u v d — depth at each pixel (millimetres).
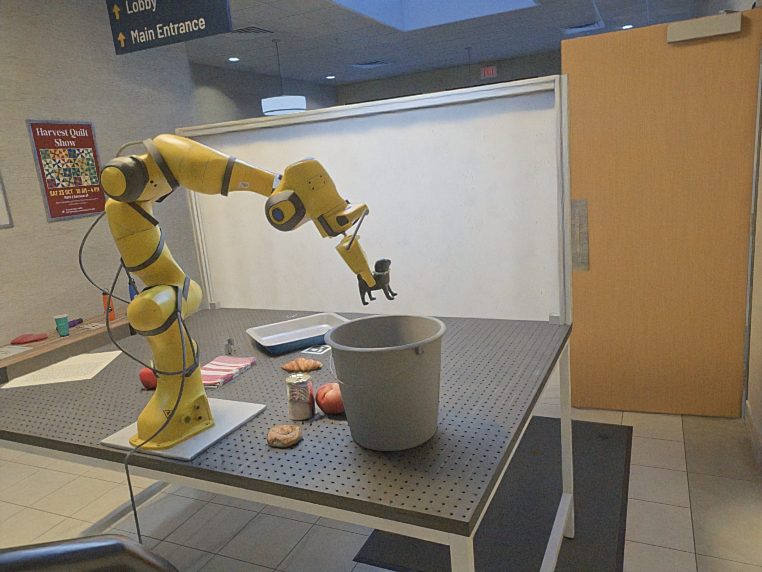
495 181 2213
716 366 3214
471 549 1122
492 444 1342
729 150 2960
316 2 6344
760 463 2715
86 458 1561
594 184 3205
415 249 2427
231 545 2539
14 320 4591
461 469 1248
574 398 3519
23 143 4644
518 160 2157
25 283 4666
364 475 1258
